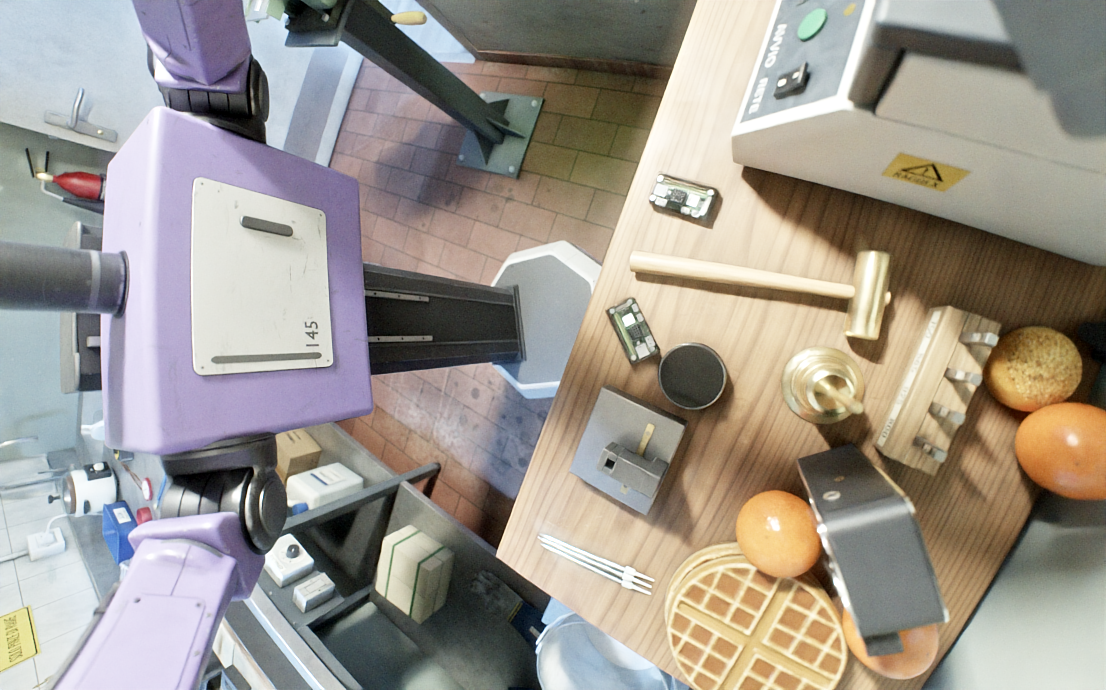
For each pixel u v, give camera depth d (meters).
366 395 0.495
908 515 0.217
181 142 0.334
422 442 1.726
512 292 1.234
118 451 1.109
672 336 0.430
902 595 0.214
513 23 1.302
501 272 1.278
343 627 1.398
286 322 0.413
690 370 0.400
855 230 0.358
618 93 1.393
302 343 0.426
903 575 0.215
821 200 0.372
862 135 0.256
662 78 1.317
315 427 1.687
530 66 1.556
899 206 0.342
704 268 0.398
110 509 1.128
